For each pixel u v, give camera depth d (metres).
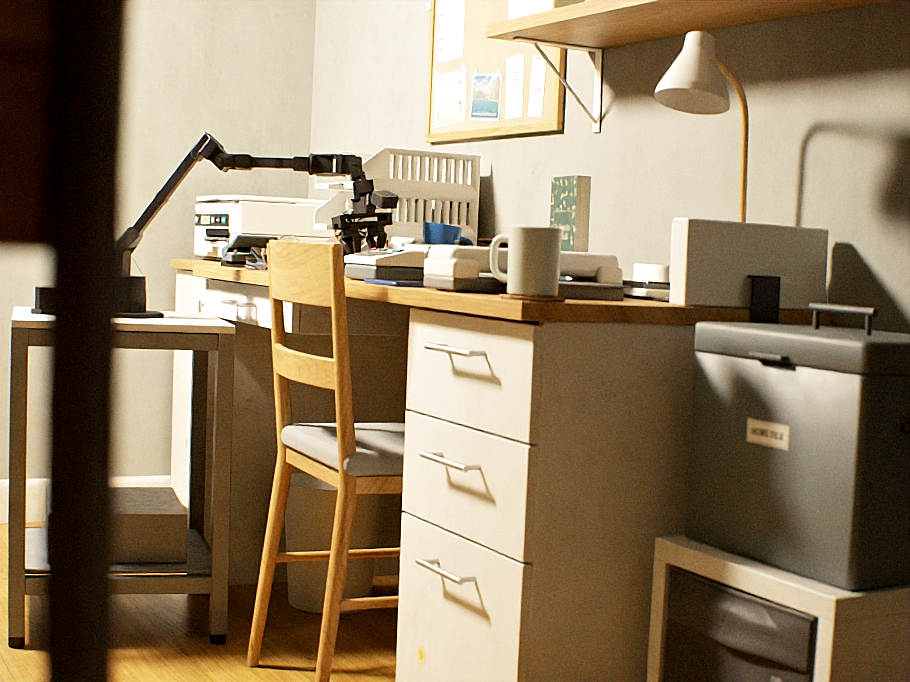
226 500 2.960
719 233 2.197
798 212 2.419
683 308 2.158
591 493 2.114
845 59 2.311
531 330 2.050
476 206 3.394
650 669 2.107
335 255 2.439
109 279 0.543
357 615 3.289
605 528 2.131
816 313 2.030
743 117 2.420
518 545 2.078
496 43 3.358
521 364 2.075
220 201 4.003
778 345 1.914
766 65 2.495
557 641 2.105
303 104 4.428
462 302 2.179
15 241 0.520
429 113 3.665
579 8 2.581
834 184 2.338
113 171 0.541
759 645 1.865
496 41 3.358
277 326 2.787
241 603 3.337
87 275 0.532
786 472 1.897
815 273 2.301
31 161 0.526
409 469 2.408
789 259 2.271
